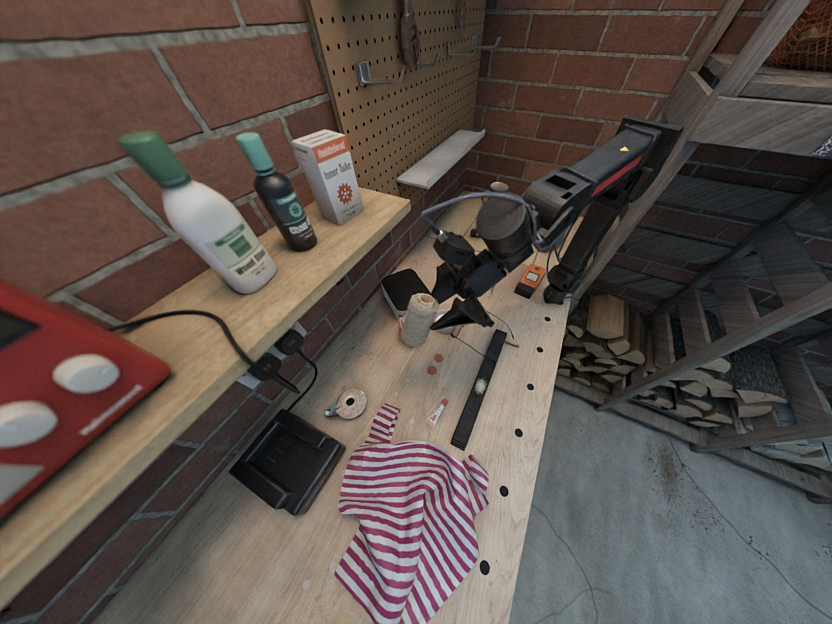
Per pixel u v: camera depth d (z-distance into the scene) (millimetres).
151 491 376
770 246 760
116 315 273
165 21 232
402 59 493
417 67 541
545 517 1112
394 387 582
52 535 171
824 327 934
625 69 707
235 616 366
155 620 364
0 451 158
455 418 538
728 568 1010
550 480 1197
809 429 873
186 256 311
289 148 377
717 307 1053
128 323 269
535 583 986
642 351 1074
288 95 349
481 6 690
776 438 953
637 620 927
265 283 314
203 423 412
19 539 167
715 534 1074
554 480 1197
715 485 1182
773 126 418
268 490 399
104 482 188
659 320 1149
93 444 203
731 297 824
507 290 774
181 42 245
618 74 719
